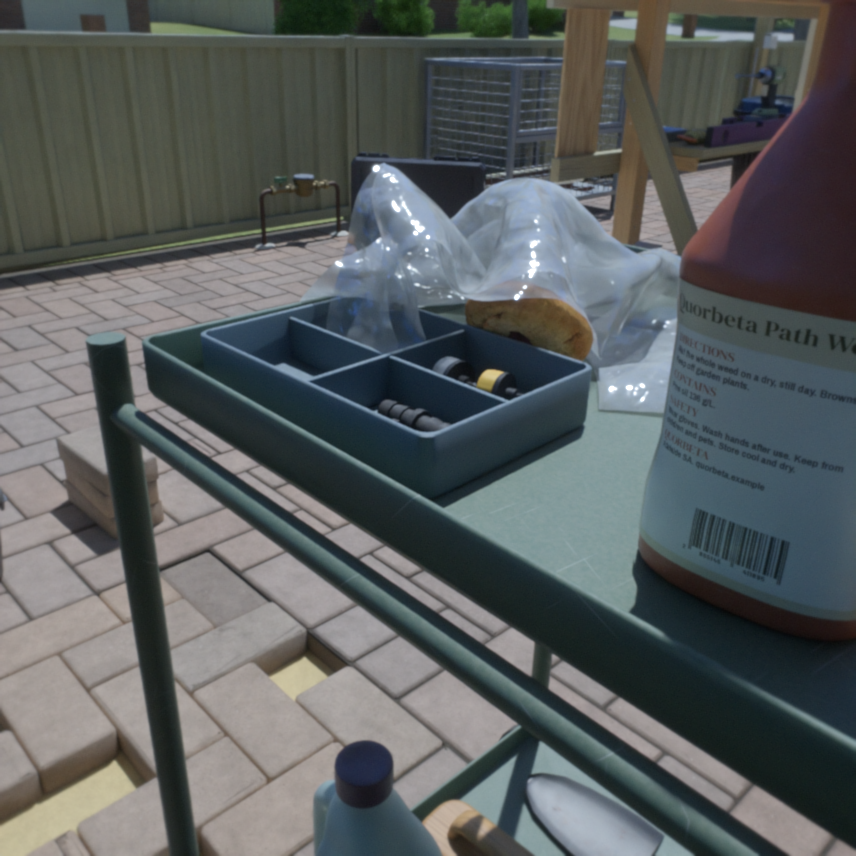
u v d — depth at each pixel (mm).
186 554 1673
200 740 1240
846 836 228
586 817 888
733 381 286
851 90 248
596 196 4810
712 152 2672
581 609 278
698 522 310
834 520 281
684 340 300
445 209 3541
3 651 1405
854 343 257
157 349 470
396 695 1331
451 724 1279
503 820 891
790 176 260
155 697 591
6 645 1418
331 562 359
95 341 483
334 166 4363
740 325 277
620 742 271
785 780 237
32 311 3022
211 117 3804
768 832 1121
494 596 309
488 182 4695
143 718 1277
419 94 4589
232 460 2034
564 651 290
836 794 226
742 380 284
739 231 272
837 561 285
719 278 278
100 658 1394
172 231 3839
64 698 1311
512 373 492
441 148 4568
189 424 2206
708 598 318
